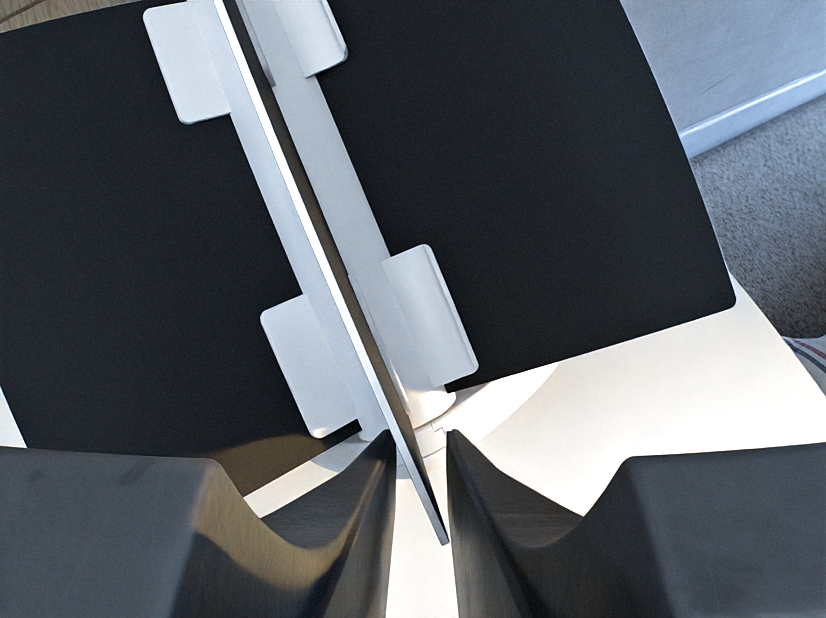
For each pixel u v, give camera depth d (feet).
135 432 0.602
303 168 0.645
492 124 0.644
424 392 0.722
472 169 0.666
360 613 0.256
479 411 0.773
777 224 5.046
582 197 0.627
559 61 0.599
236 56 0.337
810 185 5.305
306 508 0.268
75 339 0.581
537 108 0.621
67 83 0.600
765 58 4.491
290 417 0.696
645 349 1.522
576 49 0.589
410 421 0.694
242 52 0.337
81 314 0.587
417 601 1.234
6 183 0.556
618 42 0.571
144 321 0.622
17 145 0.566
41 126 0.581
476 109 0.646
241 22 0.525
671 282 0.613
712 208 5.069
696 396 1.470
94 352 0.590
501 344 0.705
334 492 0.293
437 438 0.728
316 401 0.709
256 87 0.340
